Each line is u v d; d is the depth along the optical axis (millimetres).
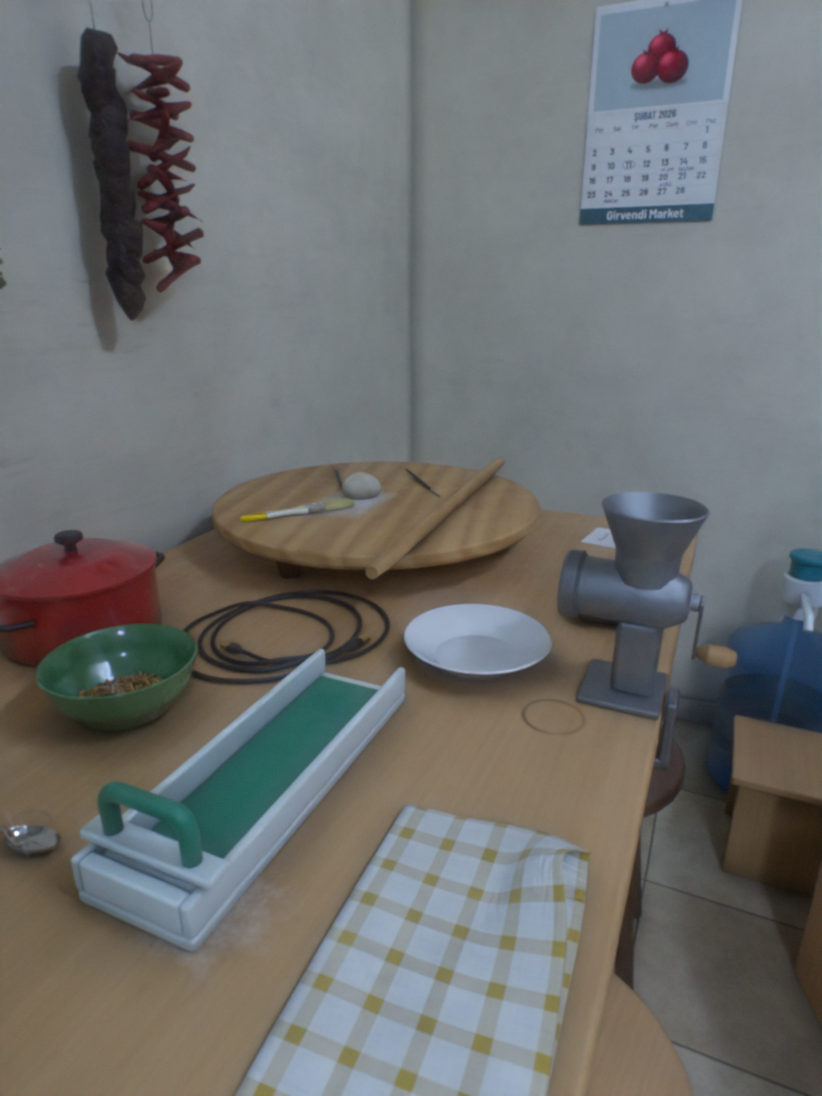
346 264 1604
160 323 1117
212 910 466
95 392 1022
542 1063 384
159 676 753
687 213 1606
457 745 664
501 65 1668
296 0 1307
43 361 938
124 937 468
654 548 654
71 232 948
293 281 1427
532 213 1745
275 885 509
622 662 723
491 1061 387
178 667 745
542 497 1973
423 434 2062
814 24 1414
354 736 631
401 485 1253
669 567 669
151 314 1097
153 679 745
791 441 1672
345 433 1713
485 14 1648
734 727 1544
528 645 819
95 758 646
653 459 1816
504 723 698
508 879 496
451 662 800
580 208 1697
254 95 1240
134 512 1125
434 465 1394
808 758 1439
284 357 1436
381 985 429
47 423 957
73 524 1020
